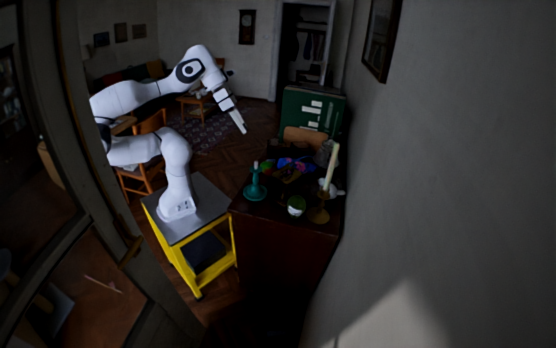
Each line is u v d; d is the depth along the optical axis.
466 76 0.182
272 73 4.168
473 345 0.093
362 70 1.121
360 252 0.509
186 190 0.963
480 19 0.137
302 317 1.214
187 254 1.204
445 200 0.208
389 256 0.330
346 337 0.389
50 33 0.161
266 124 3.533
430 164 0.261
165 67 4.620
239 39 3.784
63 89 0.222
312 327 0.826
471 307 0.116
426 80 0.298
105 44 2.897
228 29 3.818
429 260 0.209
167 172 0.886
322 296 0.845
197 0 3.527
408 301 0.222
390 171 0.431
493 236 0.119
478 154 0.159
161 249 1.540
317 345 0.614
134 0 3.047
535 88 0.081
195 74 0.687
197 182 1.192
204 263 1.201
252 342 1.084
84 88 0.263
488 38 0.131
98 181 0.332
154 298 0.569
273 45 3.817
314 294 1.098
